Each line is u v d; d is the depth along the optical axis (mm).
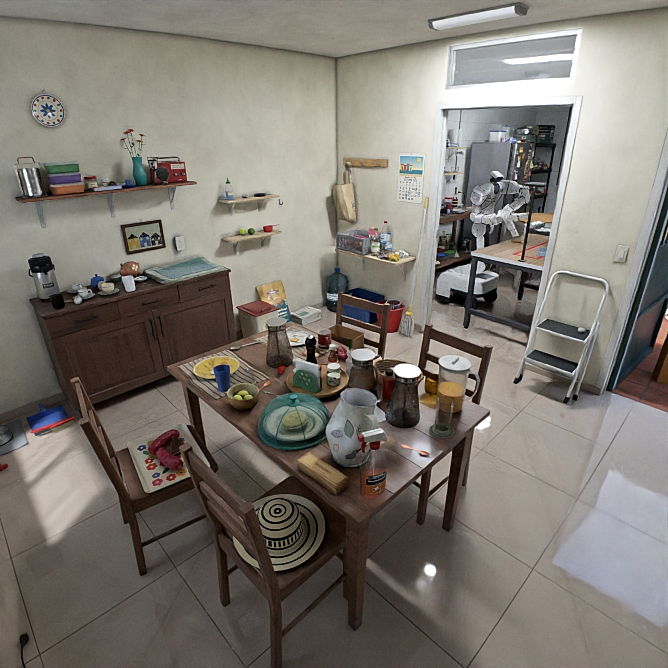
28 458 2623
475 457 2627
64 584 1852
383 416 1788
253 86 3549
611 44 2486
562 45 3352
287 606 1781
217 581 1886
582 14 2485
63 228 2891
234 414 1812
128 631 1671
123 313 2954
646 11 2307
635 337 3343
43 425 2934
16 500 2302
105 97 2815
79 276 3062
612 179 2728
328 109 4177
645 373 3525
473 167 6103
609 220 2818
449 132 5642
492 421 2959
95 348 2889
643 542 2020
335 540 1575
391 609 1764
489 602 1780
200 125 3342
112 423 2968
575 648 1589
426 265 4046
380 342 2652
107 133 2897
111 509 2261
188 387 2049
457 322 4552
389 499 1387
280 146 3927
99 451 1580
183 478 1867
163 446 2016
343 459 1491
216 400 1910
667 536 2044
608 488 2358
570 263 3095
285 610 1765
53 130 2666
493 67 4517
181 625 1701
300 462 1483
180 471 1907
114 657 1577
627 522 2136
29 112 2544
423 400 1897
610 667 1517
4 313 2790
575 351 3267
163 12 2456
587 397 3210
